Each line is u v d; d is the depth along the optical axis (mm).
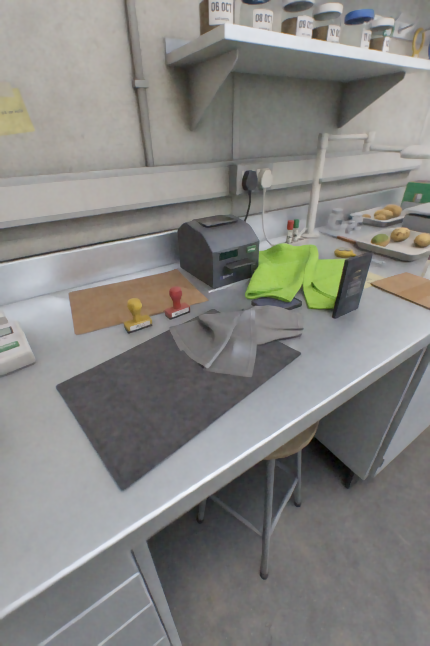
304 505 1143
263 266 804
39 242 741
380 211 1296
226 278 769
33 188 656
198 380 475
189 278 825
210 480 344
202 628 864
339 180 1248
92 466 358
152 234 875
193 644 837
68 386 472
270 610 893
